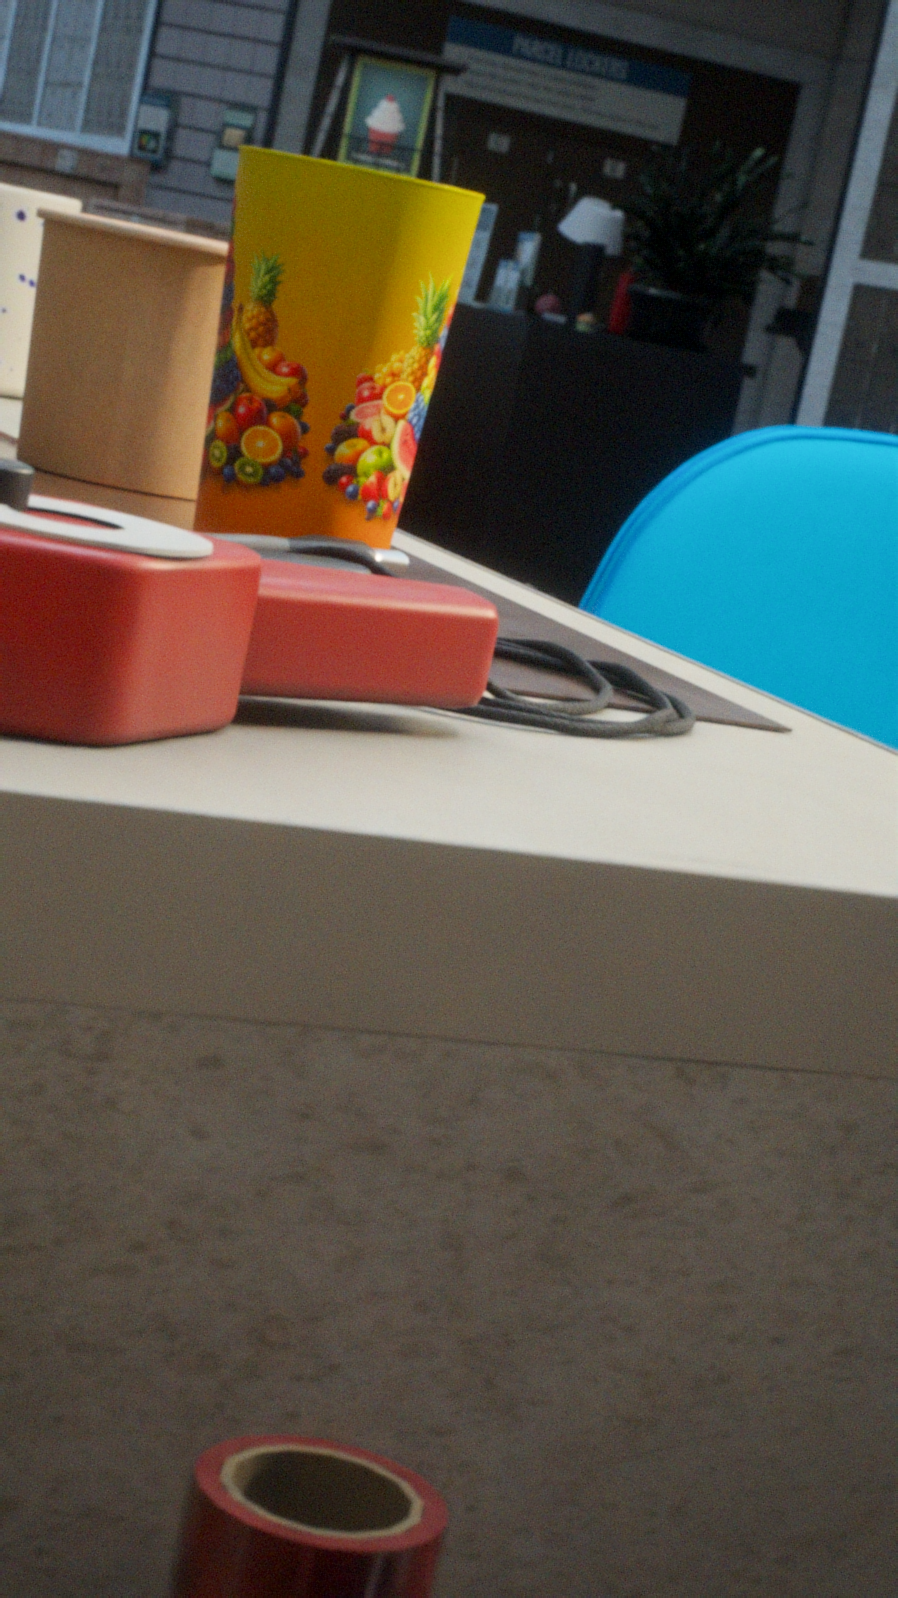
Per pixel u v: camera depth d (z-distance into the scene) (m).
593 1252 0.586
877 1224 0.609
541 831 0.582
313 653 0.635
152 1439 0.560
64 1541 0.558
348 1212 0.564
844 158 10.067
